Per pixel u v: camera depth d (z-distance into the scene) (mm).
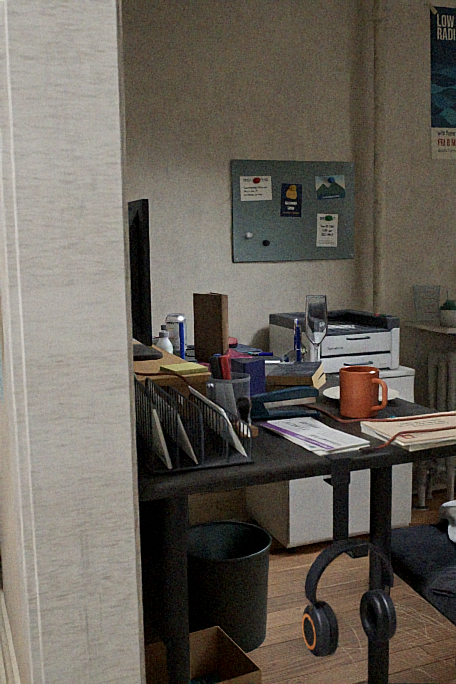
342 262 3020
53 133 1009
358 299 3067
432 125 3092
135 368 1632
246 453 1302
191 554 2166
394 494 2741
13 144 992
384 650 1407
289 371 1830
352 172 2974
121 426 1093
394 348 2681
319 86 2891
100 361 1070
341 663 1963
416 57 3028
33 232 1015
